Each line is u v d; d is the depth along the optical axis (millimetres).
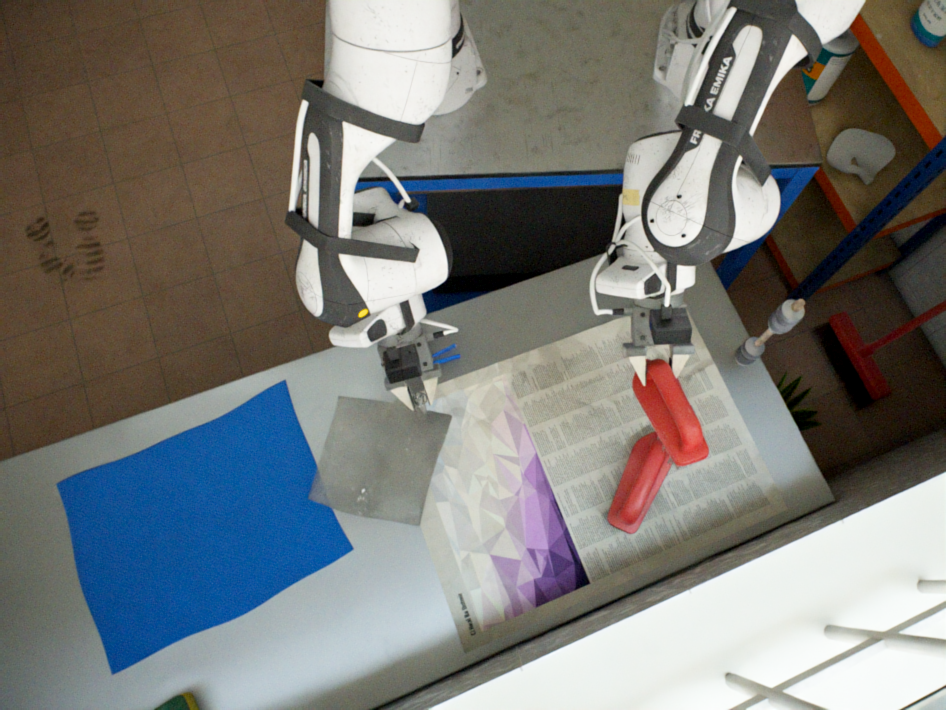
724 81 621
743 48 609
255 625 932
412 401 961
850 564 771
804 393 1619
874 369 1933
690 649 730
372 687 918
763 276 2125
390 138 656
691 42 1135
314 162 659
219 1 2303
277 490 990
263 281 1994
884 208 1568
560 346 1094
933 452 1214
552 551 992
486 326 1096
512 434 1043
